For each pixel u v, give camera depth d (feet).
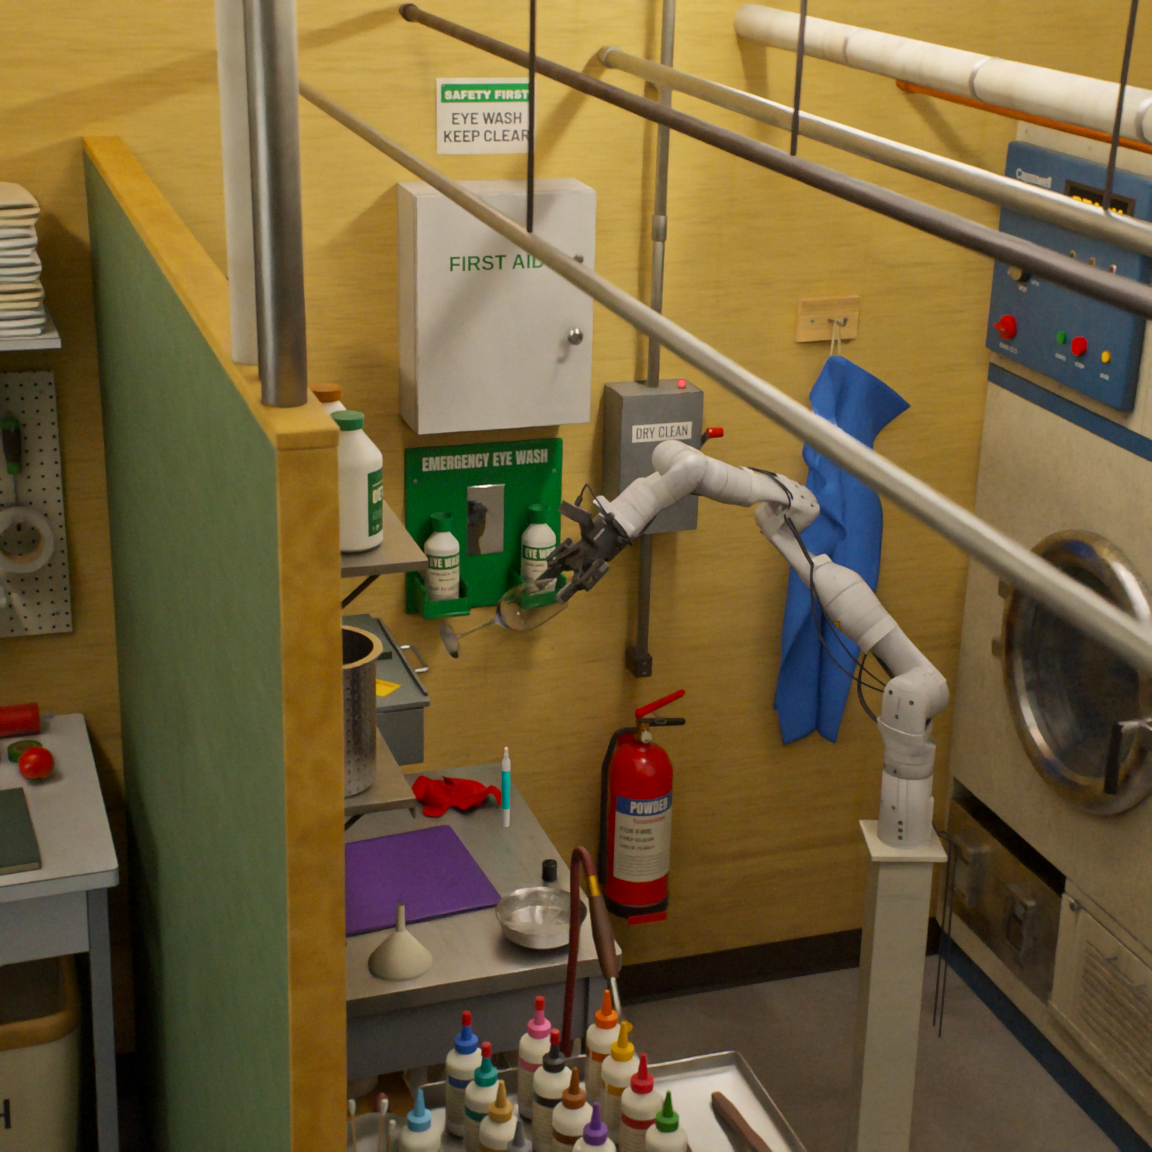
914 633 14.940
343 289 12.562
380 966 10.074
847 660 14.217
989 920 15.049
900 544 14.624
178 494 8.940
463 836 11.475
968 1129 13.939
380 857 11.184
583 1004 10.482
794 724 14.504
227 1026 8.832
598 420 13.462
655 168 12.982
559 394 12.764
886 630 11.739
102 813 11.636
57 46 11.538
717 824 14.940
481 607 13.653
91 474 12.437
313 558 6.497
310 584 6.525
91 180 11.421
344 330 12.655
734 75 12.947
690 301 13.388
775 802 15.048
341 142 12.246
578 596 13.877
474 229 12.200
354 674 9.074
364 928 10.462
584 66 12.593
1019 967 14.695
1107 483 13.026
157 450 9.581
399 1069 10.231
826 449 4.614
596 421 13.460
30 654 12.707
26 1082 11.525
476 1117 8.498
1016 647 14.051
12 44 11.459
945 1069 14.583
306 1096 7.202
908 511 4.263
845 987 15.538
